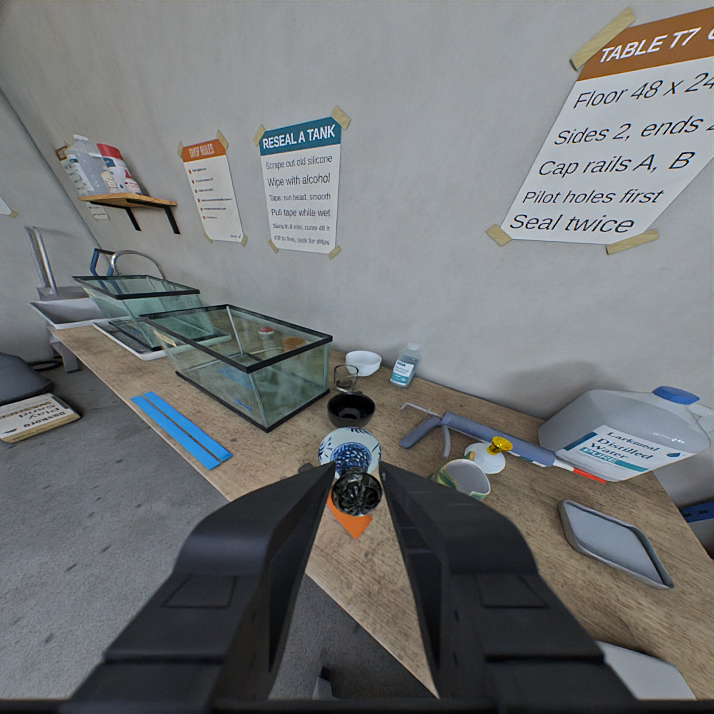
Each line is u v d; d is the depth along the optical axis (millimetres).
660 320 401
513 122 366
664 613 271
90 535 818
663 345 417
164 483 1013
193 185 839
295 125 540
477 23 333
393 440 486
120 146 944
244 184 716
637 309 409
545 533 341
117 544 802
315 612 694
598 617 262
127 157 961
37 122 1209
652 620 264
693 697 210
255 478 380
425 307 622
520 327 525
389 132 456
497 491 398
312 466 401
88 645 603
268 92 533
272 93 530
